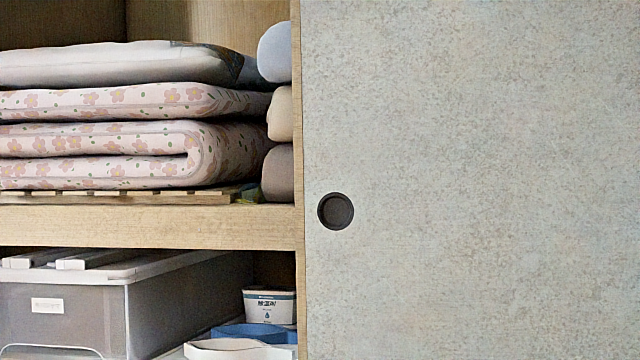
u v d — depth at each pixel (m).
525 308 1.588
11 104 2.009
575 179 1.551
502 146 1.586
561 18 1.544
